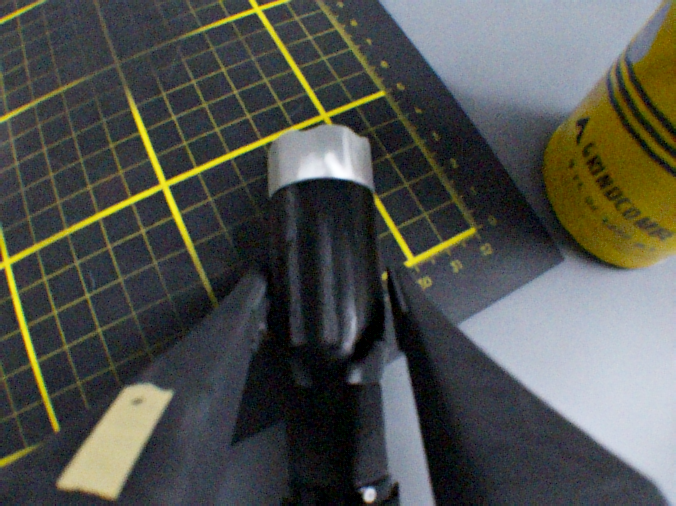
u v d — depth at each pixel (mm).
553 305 119
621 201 99
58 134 126
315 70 137
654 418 110
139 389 57
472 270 119
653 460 106
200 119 129
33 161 122
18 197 118
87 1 144
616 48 154
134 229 117
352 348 86
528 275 119
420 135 131
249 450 104
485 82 142
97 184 121
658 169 85
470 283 118
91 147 125
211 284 114
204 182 123
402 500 102
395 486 87
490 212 125
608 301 121
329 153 97
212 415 57
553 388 112
